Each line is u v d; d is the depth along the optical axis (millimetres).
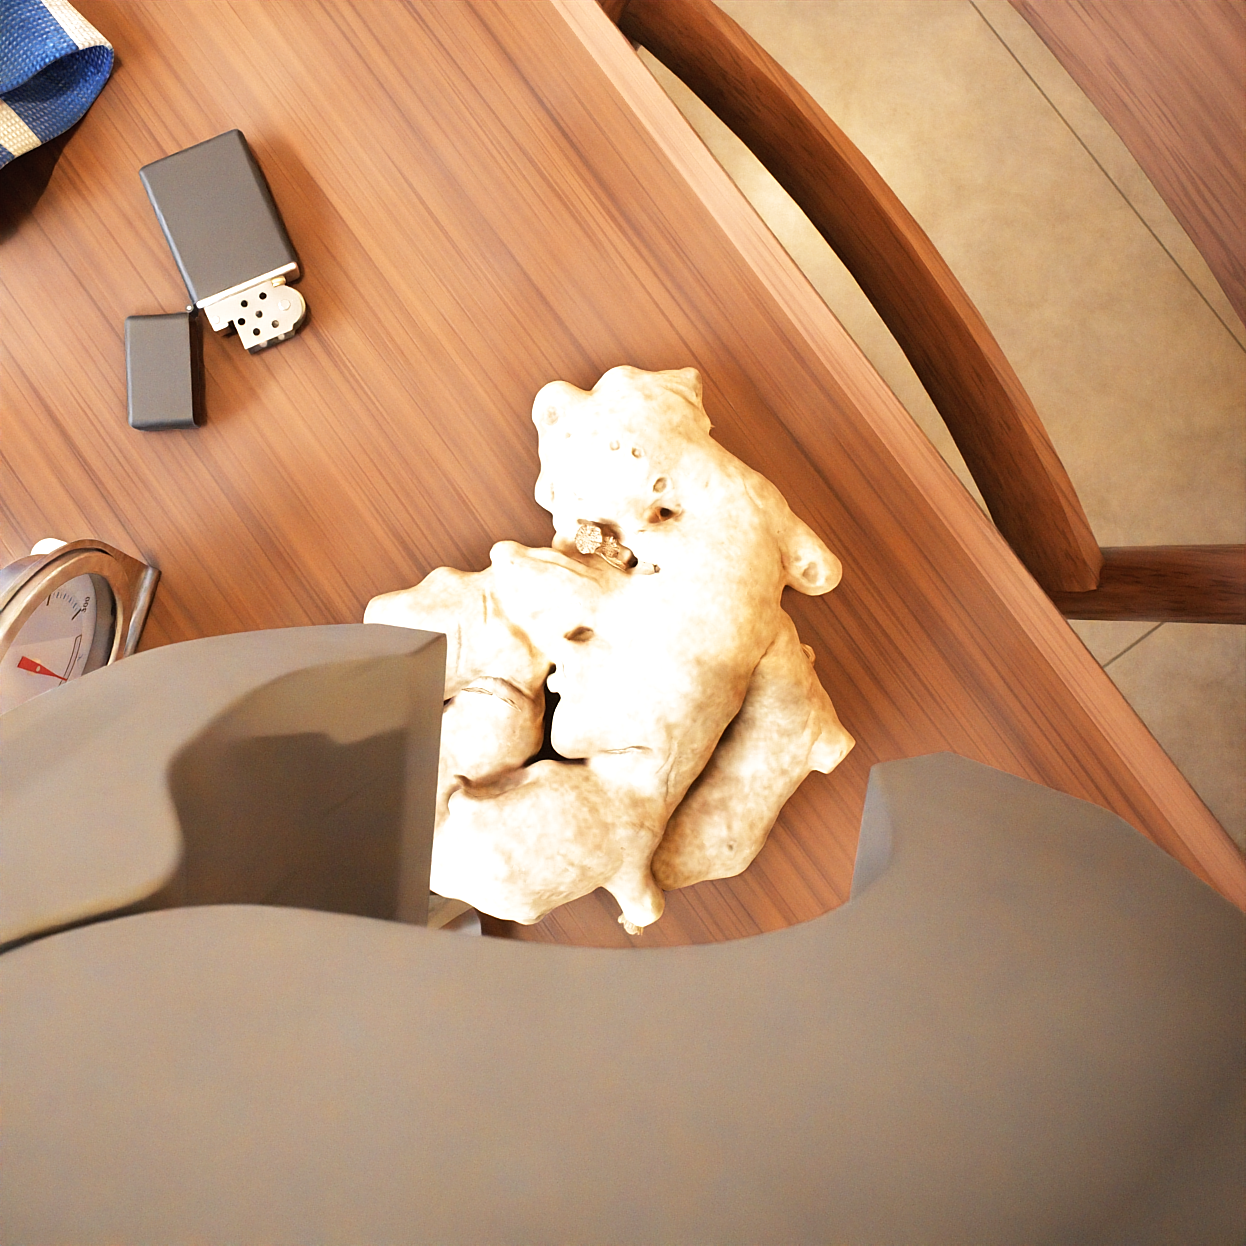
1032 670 213
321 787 87
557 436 199
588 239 220
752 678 189
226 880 72
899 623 214
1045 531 361
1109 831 71
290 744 81
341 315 219
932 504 216
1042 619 214
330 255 220
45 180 222
